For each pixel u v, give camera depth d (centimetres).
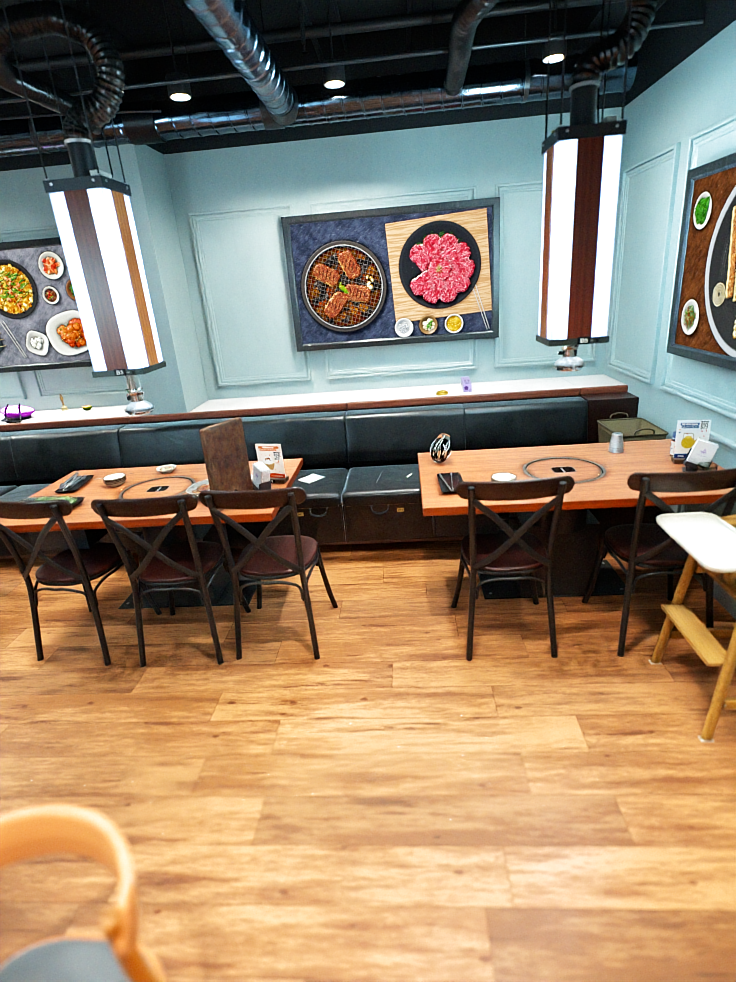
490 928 148.9
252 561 265.2
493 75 304.8
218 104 317.6
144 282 264.1
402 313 416.4
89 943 112.0
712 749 197.5
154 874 170.0
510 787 189.2
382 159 386.4
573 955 141.6
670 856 163.2
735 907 149.2
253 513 249.7
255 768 205.0
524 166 382.9
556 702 224.6
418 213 391.1
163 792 198.1
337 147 385.3
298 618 296.2
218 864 171.4
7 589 352.6
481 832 174.7
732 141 252.0
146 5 309.8
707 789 182.8
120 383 456.4
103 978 105.8
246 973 143.4
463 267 402.3
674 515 216.0
